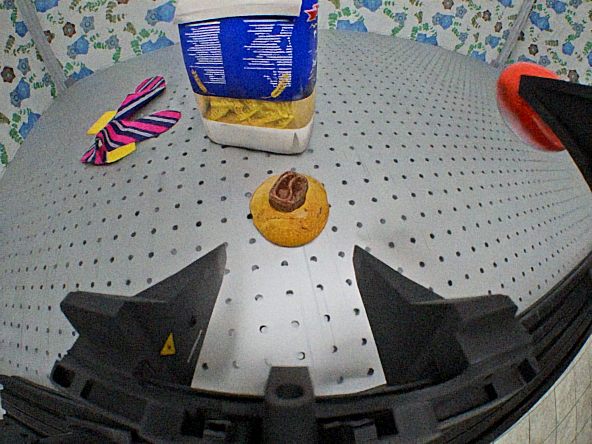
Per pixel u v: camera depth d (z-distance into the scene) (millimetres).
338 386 146
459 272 191
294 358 156
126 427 93
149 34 427
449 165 262
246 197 224
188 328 82
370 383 146
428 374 56
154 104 313
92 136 281
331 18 504
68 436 57
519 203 240
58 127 310
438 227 215
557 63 345
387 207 224
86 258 182
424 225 216
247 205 220
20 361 109
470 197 238
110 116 301
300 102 205
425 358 60
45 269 169
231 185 231
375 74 376
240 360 153
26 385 85
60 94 409
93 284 174
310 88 191
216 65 164
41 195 221
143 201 219
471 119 332
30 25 193
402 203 227
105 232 198
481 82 458
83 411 90
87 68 425
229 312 171
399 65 418
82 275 173
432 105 337
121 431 87
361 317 172
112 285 172
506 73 69
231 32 138
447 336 51
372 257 109
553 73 53
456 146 285
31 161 262
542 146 75
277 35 140
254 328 166
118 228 202
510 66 68
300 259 195
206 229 206
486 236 212
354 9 479
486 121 339
